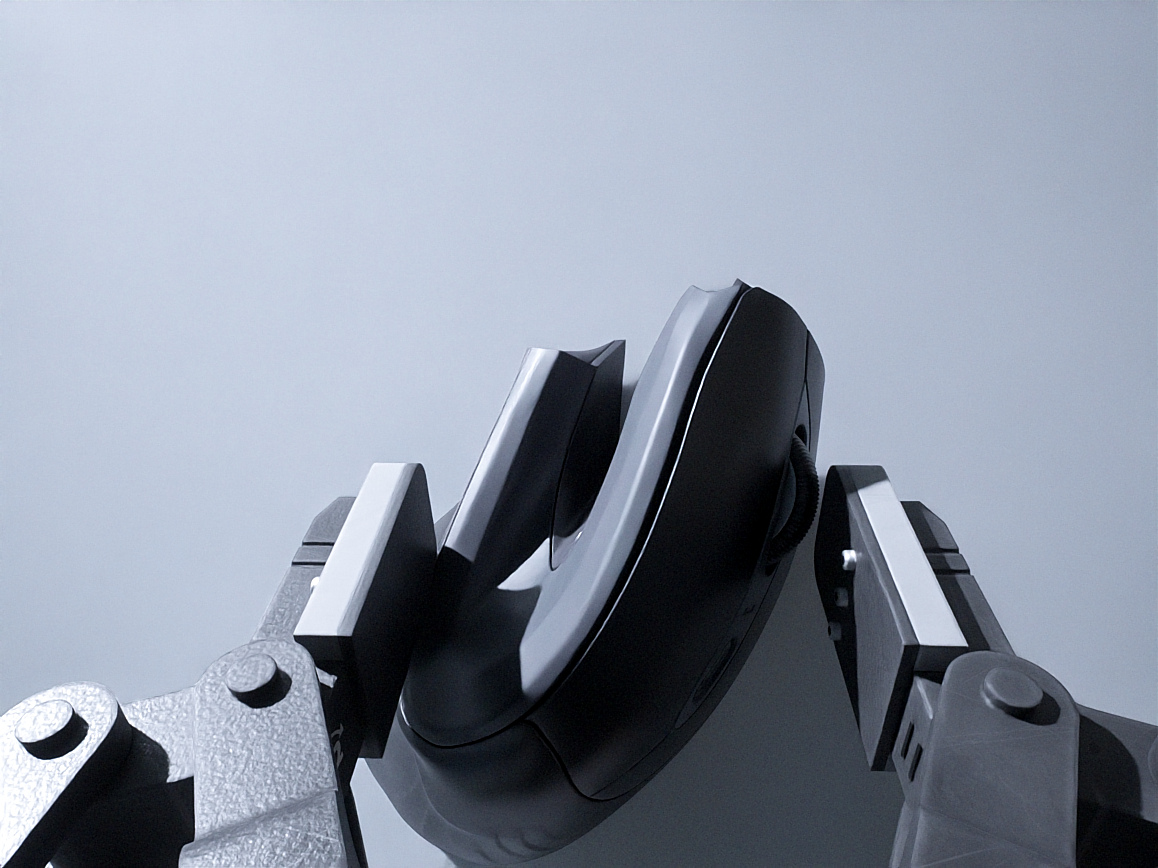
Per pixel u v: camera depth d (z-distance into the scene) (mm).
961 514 161
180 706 87
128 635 172
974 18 160
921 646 87
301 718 79
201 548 171
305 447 170
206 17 171
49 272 173
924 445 161
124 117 172
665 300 164
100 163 173
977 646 91
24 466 174
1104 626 159
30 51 174
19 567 174
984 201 160
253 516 170
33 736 77
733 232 164
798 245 163
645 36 165
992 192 160
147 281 172
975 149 160
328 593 96
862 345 162
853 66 162
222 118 171
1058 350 159
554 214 166
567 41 166
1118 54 159
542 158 166
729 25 164
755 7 163
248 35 170
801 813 163
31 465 174
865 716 101
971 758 74
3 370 174
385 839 168
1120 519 159
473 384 167
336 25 169
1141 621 158
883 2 162
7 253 174
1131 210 158
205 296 171
